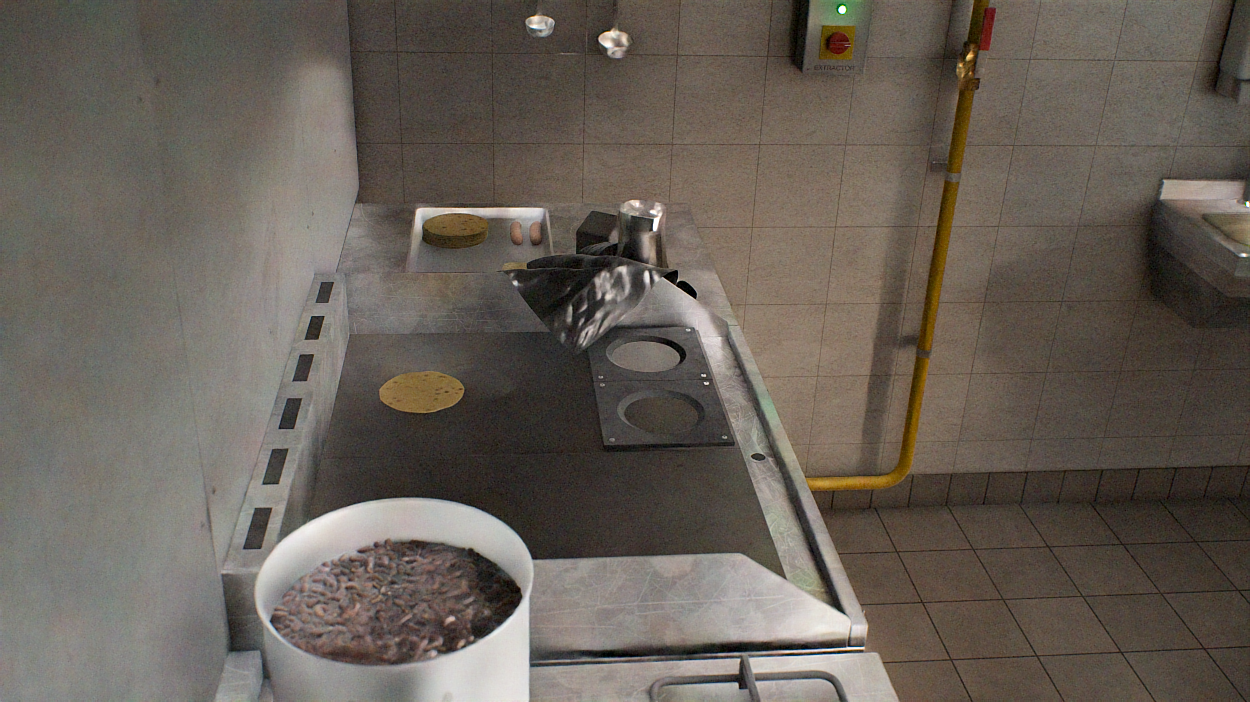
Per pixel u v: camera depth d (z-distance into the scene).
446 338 2.036
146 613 1.010
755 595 1.368
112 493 0.925
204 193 1.236
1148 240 2.951
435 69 2.590
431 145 2.664
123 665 0.946
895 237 2.881
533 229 2.422
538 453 1.722
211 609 1.240
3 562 0.718
